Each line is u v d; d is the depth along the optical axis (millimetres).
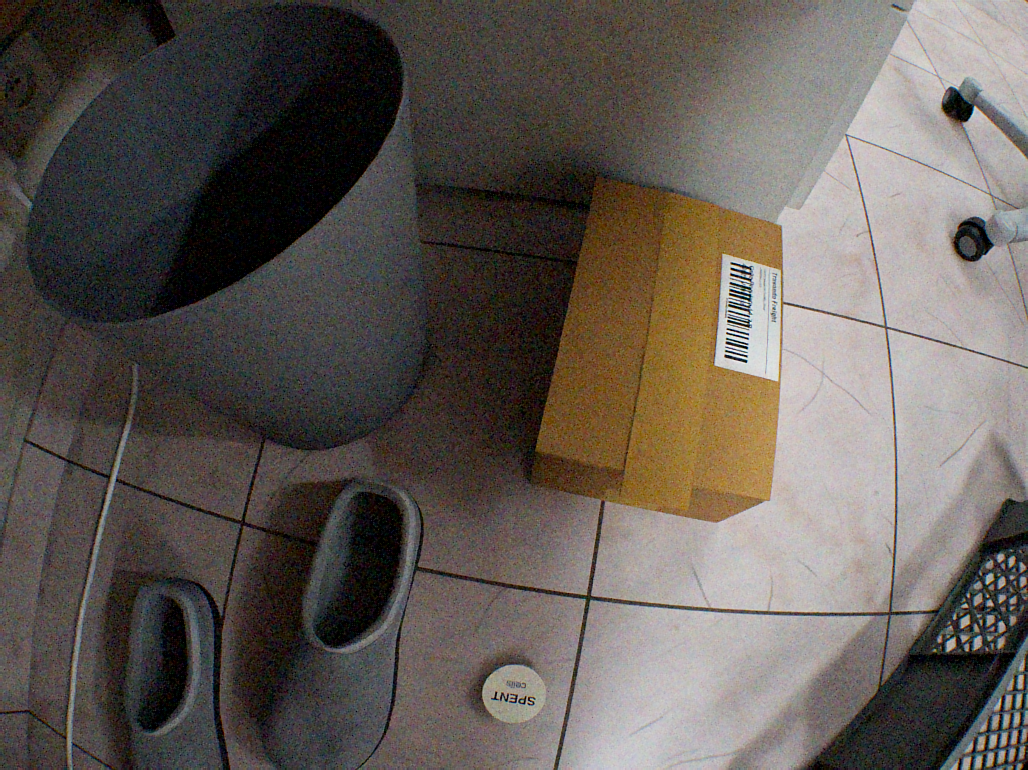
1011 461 474
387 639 392
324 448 490
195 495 479
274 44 342
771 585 445
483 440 499
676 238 445
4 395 396
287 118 409
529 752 397
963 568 434
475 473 488
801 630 427
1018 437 484
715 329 415
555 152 513
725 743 392
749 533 463
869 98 691
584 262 437
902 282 561
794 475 482
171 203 403
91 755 367
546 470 427
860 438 493
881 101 691
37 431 439
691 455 379
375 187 260
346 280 286
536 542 466
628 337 413
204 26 311
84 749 368
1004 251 588
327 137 425
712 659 423
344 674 357
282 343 287
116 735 381
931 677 343
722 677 416
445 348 532
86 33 387
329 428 437
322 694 358
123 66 464
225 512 473
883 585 436
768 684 410
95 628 423
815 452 489
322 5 307
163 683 396
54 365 459
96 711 388
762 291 427
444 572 457
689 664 422
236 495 480
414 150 540
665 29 360
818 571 447
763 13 321
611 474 393
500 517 474
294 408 373
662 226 449
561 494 481
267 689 414
